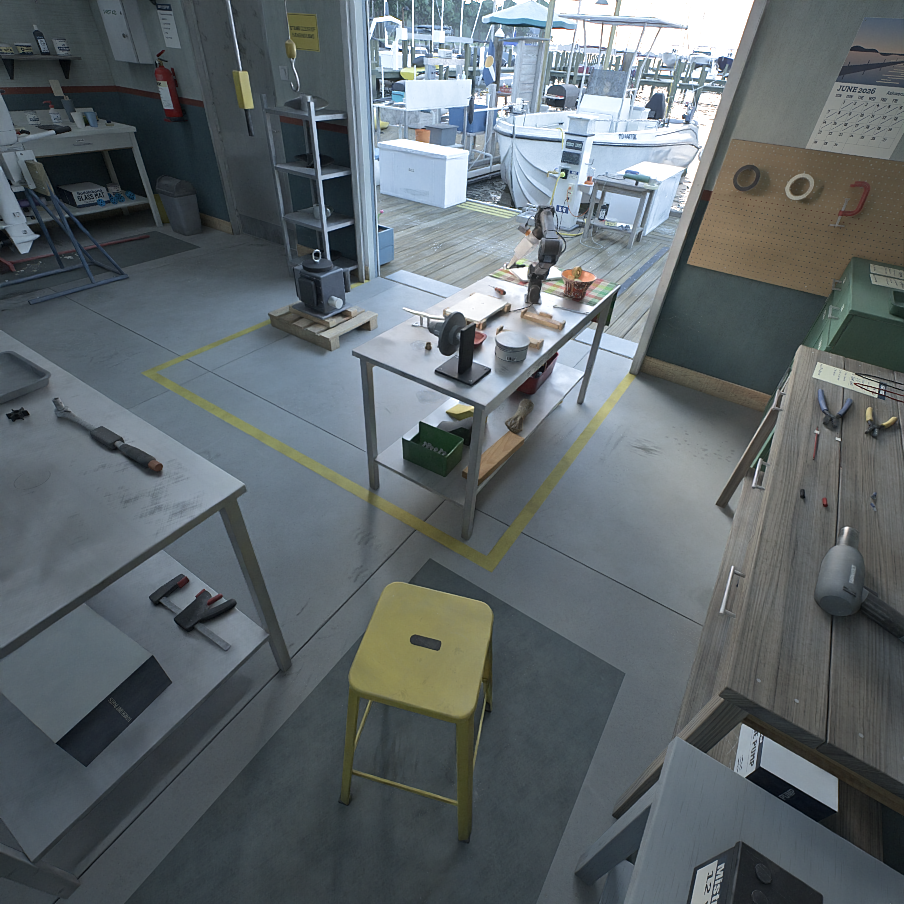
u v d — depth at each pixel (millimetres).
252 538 2058
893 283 2074
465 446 2296
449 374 1735
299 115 3323
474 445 1775
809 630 928
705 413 2991
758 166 2432
